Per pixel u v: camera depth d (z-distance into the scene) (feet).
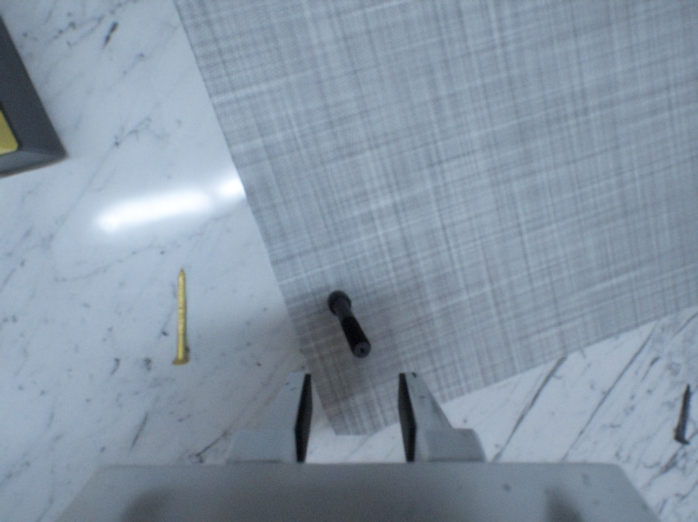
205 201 0.629
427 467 0.253
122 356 0.647
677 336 0.849
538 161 0.715
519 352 0.778
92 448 0.664
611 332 0.809
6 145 0.459
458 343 0.750
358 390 0.728
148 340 0.650
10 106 0.489
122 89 0.582
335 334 0.701
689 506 0.940
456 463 0.255
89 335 0.632
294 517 0.223
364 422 0.742
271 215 0.645
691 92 0.747
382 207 0.677
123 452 0.675
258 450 0.298
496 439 0.811
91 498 0.236
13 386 0.625
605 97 0.717
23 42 0.551
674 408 0.882
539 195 0.727
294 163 0.638
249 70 0.602
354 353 0.480
